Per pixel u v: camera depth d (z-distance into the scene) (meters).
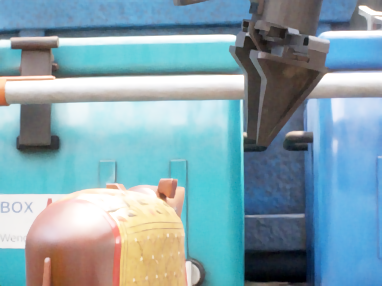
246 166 1.707
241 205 1.176
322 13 1.700
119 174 1.172
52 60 1.180
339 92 1.081
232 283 1.152
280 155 1.704
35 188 1.177
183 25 1.726
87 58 1.190
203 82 1.094
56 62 1.193
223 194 1.161
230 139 1.171
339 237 1.134
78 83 1.107
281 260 1.684
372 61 1.155
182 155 1.169
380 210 1.129
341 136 1.146
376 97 1.087
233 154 1.171
